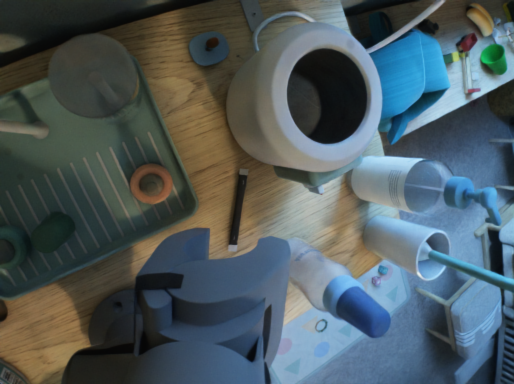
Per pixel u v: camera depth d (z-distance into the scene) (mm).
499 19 937
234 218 373
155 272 150
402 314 1828
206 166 359
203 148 355
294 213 412
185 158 348
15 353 293
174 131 340
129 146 319
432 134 1747
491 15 964
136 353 121
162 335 123
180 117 341
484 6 944
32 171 284
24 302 296
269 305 170
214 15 342
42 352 306
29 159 282
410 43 618
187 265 161
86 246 312
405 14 802
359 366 1741
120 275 334
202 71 345
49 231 296
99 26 320
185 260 167
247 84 256
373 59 629
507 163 2121
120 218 323
